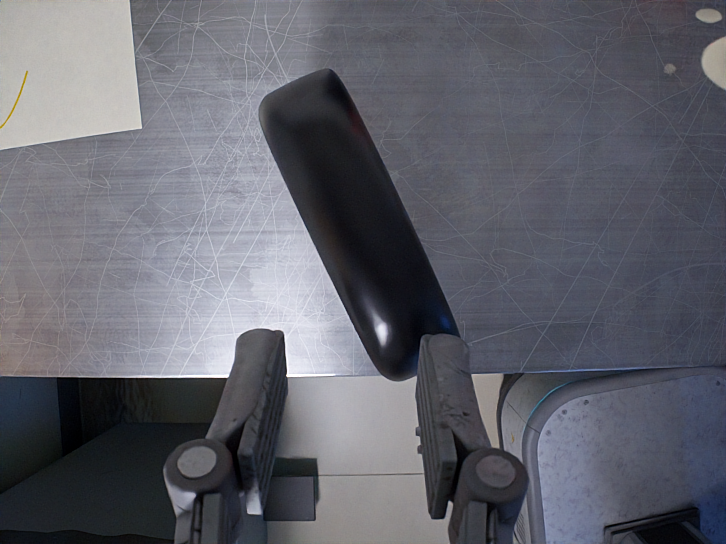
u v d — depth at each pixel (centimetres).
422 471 121.8
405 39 28.1
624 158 28.6
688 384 94.4
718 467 95.5
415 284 16.6
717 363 29.3
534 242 28.8
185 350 28.9
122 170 28.3
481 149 28.5
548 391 97.2
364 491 121.9
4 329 28.8
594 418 94.6
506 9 28.0
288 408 120.6
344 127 16.4
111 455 98.1
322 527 122.3
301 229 28.6
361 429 121.0
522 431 97.3
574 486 95.3
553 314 29.0
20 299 28.7
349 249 16.3
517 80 28.3
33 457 101.9
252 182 28.4
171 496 11.9
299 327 28.9
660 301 29.0
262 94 28.2
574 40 28.2
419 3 28.0
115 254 28.6
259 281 28.7
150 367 29.0
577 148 28.5
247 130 28.3
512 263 28.8
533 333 29.1
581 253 28.8
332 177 16.1
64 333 28.8
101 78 28.0
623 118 28.4
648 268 28.9
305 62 28.1
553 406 94.4
